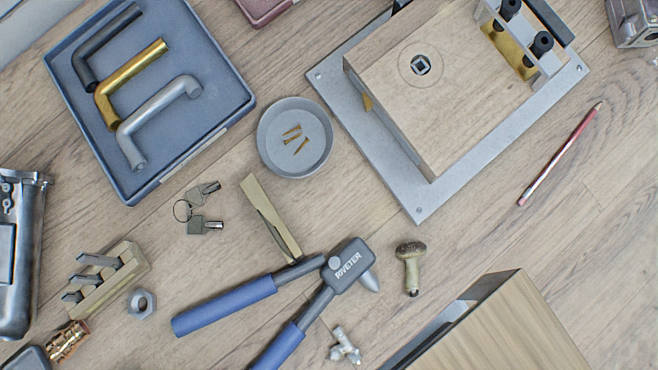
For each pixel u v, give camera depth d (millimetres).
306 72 633
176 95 615
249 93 608
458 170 592
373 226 594
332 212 599
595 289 1400
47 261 597
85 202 610
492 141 598
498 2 541
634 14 579
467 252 585
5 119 635
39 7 622
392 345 567
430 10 588
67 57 644
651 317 1377
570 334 1379
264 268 588
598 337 1374
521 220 590
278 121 618
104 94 615
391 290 579
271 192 605
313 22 646
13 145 627
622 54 627
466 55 576
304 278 585
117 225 603
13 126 633
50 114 634
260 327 576
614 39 629
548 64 525
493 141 598
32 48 654
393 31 584
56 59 644
